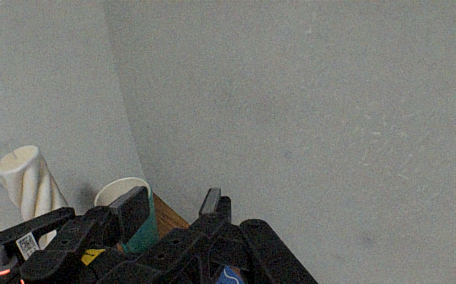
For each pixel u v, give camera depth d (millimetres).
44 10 330
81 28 388
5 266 68
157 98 373
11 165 231
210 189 145
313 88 181
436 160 131
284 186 247
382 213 174
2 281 53
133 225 131
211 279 91
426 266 156
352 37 144
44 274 51
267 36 191
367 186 177
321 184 211
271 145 238
